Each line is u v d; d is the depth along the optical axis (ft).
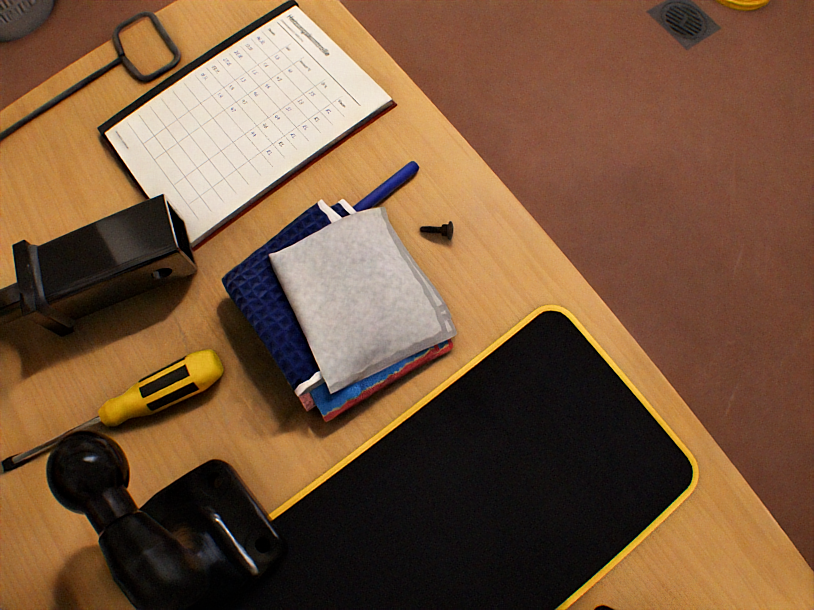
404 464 1.522
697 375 4.528
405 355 1.549
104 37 5.517
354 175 1.788
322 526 1.469
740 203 5.003
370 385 1.537
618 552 1.451
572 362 1.608
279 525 1.468
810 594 1.410
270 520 1.434
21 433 1.533
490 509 1.487
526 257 1.713
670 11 5.684
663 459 1.526
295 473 1.522
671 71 5.430
